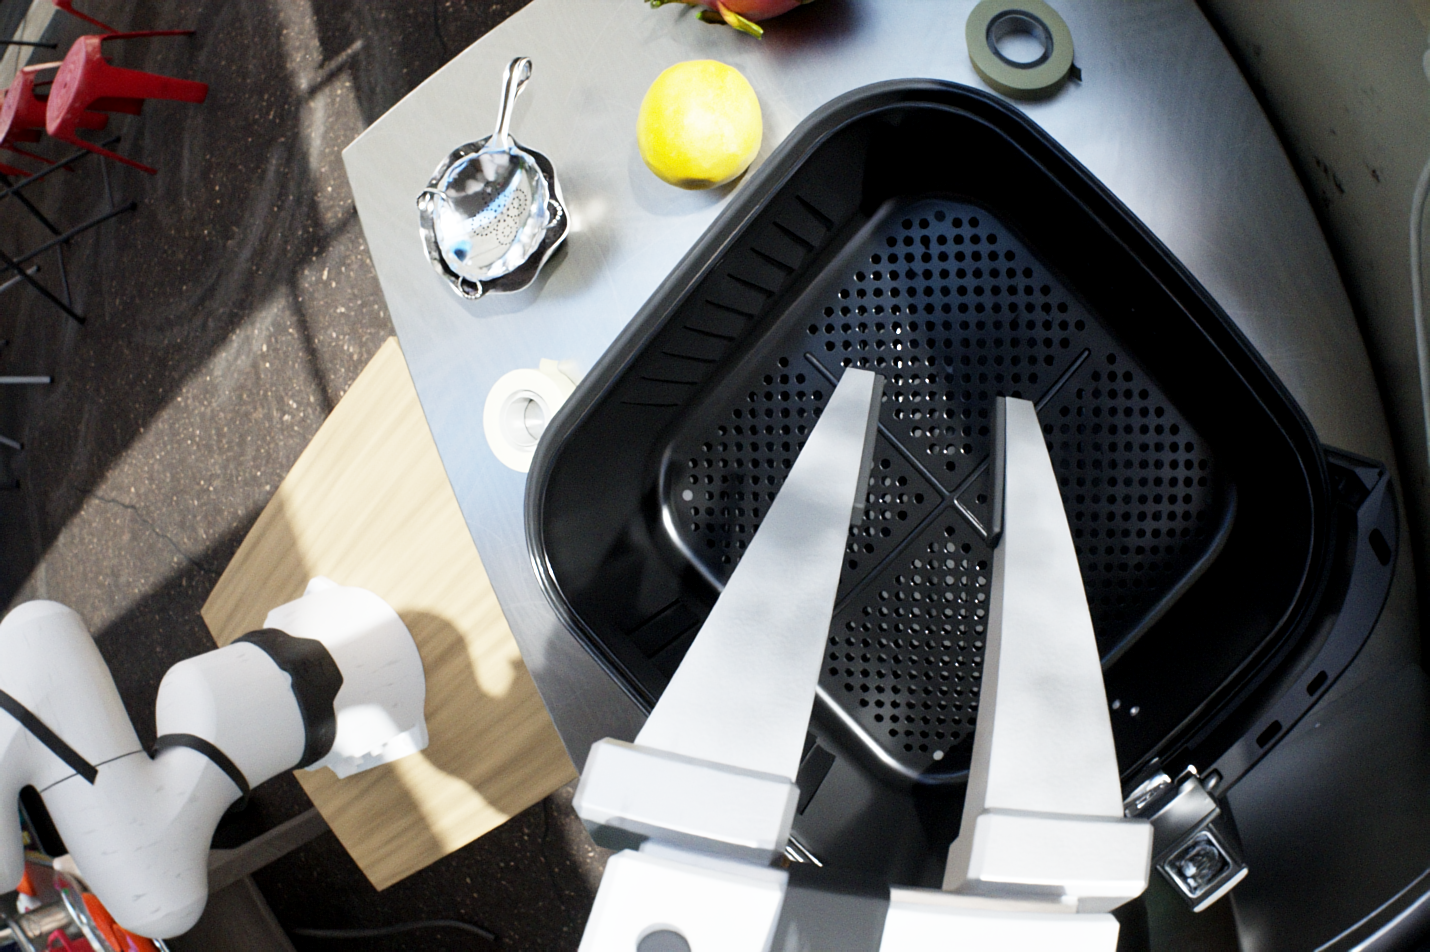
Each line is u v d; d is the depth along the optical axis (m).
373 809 0.744
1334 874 0.201
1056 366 0.352
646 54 0.426
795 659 0.115
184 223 1.847
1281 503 0.262
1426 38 0.124
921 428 0.379
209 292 1.809
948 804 0.369
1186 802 0.233
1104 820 0.092
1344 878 0.193
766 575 0.125
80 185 2.148
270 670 0.561
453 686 0.678
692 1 0.397
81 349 2.157
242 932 1.399
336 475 0.705
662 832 0.097
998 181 0.326
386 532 0.688
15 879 0.285
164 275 1.897
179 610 2.001
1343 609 0.209
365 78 1.558
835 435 0.146
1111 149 0.343
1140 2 0.322
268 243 1.704
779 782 0.100
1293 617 0.241
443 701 0.685
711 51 0.413
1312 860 0.222
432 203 0.449
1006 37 0.354
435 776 0.702
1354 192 0.260
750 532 0.415
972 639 0.378
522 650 0.493
